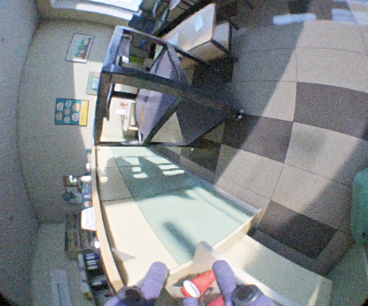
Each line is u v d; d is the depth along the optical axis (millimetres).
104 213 621
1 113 724
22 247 700
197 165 1518
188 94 638
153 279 53
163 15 1381
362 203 235
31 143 1549
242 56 1022
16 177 1195
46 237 1499
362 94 296
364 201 225
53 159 1943
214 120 1080
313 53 527
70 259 1390
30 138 1519
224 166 1225
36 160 1671
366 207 204
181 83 616
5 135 898
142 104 1091
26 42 782
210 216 790
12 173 1078
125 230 551
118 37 512
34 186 1659
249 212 856
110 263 261
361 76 269
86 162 2449
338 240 353
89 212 536
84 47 1759
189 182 1259
